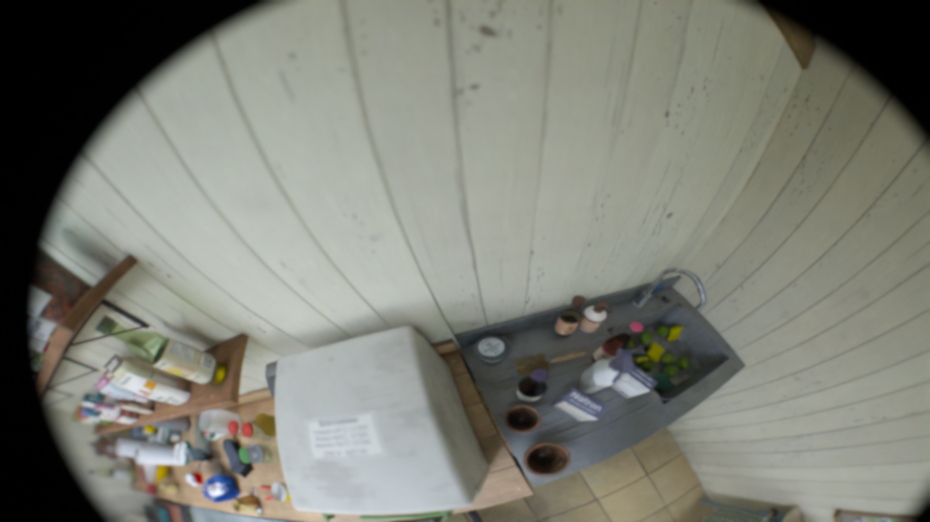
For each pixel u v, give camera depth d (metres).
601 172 0.306
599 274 0.637
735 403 0.728
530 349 0.730
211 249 0.151
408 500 0.208
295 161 0.134
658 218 0.469
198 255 0.140
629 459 1.142
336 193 0.204
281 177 0.142
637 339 0.940
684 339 0.904
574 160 0.273
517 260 0.468
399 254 0.346
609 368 0.480
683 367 0.801
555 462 0.474
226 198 0.115
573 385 0.651
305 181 0.166
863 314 0.184
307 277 0.298
